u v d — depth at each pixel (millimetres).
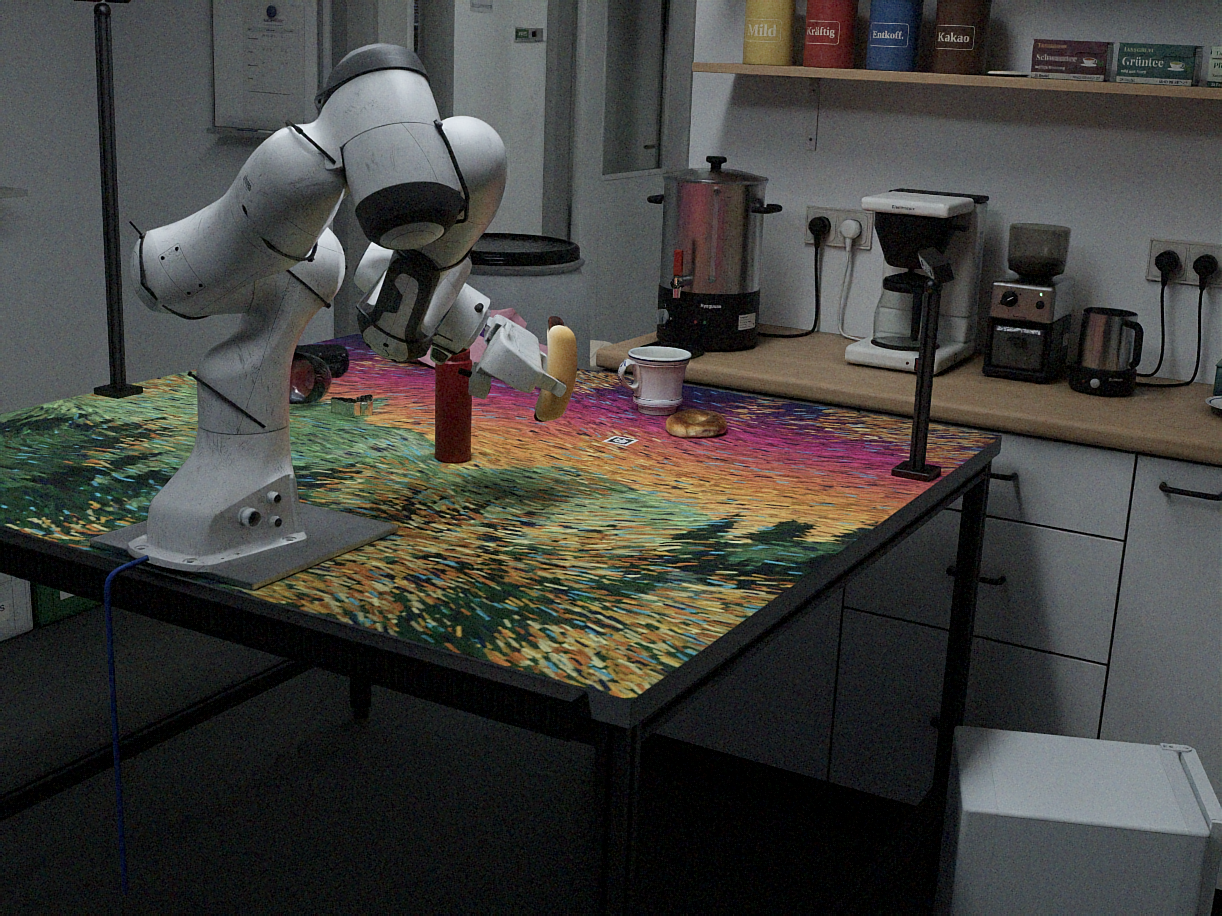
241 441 1802
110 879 2708
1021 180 3010
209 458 1806
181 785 3061
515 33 5945
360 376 2819
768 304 3343
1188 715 2584
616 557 1878
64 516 1949
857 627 2866
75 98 4172
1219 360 2893
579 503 2093
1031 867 2144
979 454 2455
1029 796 2178
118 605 1773
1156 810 2149
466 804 3035
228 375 1782
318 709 3435
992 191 3043
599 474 2238
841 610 2877
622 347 3031
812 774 2983
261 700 3469
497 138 1636
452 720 3408
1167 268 2865
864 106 3139
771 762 3024
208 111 4040
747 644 1757
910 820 2593
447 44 5591
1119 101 2884
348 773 3142
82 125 4209
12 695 3436
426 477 2188
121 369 2603
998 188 3036
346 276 3906
